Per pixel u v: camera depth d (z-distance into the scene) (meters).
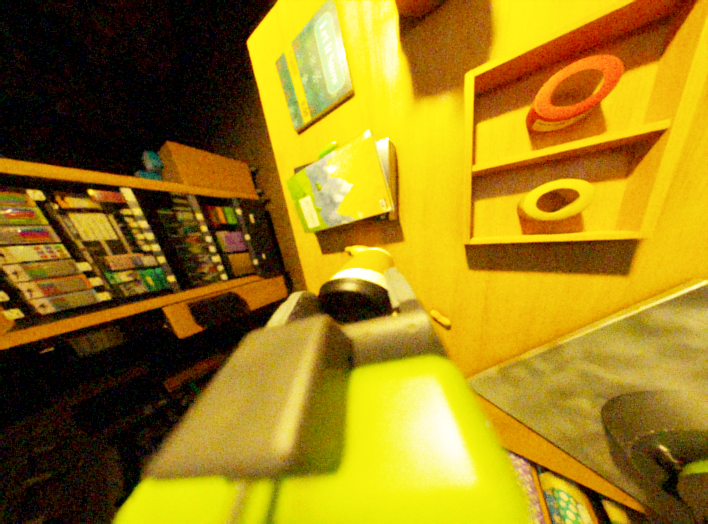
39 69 1.707
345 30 0.244
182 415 4.637
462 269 0.269
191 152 1.150
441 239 0.270
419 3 0.189
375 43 0.231
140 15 1.221
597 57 0.134
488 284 0.257
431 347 0.051
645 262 0.177
